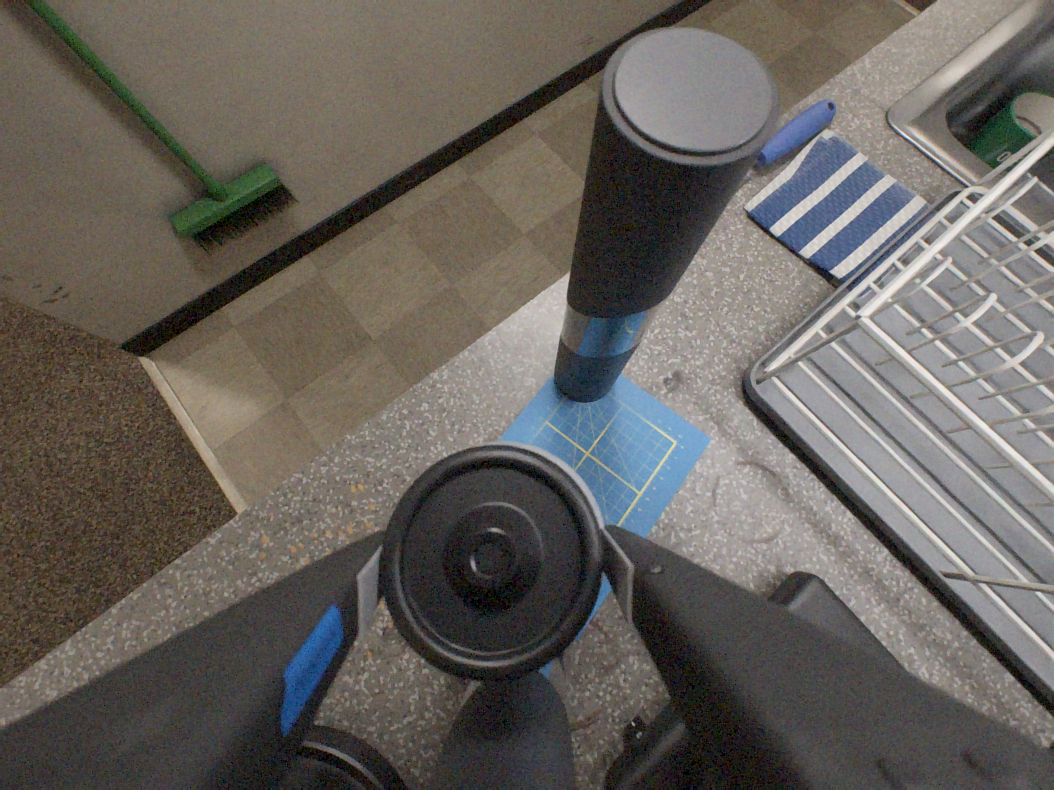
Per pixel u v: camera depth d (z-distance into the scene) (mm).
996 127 560
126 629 293
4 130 766
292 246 1340
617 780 254
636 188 124
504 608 112
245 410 1256
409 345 1325
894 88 448
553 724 154
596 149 129
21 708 280
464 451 122
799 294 379
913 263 243
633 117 113
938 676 300
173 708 57
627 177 123
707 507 326
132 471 1200
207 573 304
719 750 65
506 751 127
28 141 796
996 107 616
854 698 59
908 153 425
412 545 116
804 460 338
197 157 993
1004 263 308
